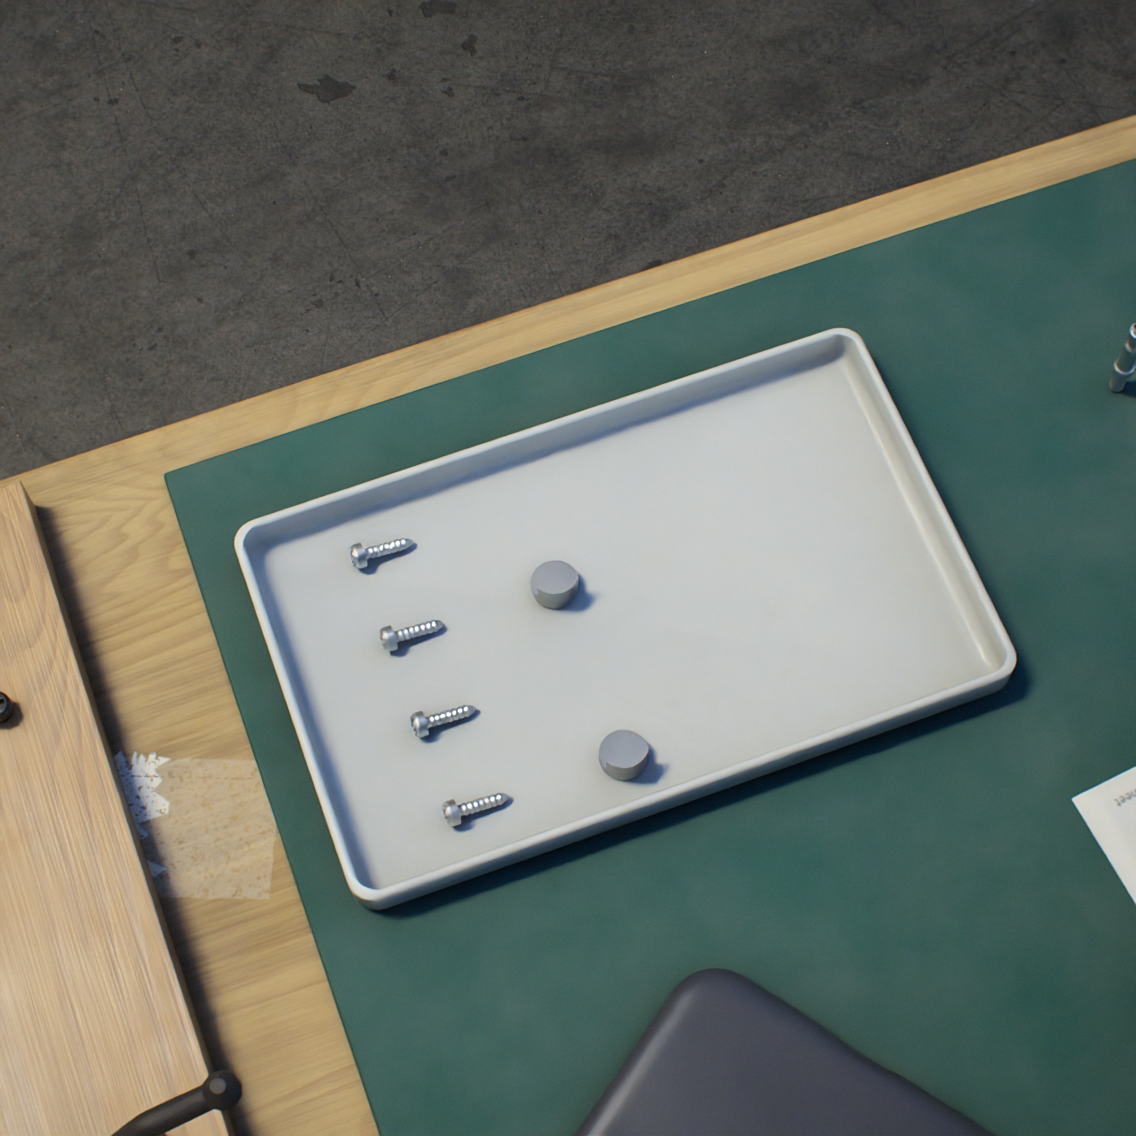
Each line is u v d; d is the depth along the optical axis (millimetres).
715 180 1750
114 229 1747
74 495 692
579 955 622
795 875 630
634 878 631
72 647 651
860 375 691
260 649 664
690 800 635
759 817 637
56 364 1696
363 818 637
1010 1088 602
